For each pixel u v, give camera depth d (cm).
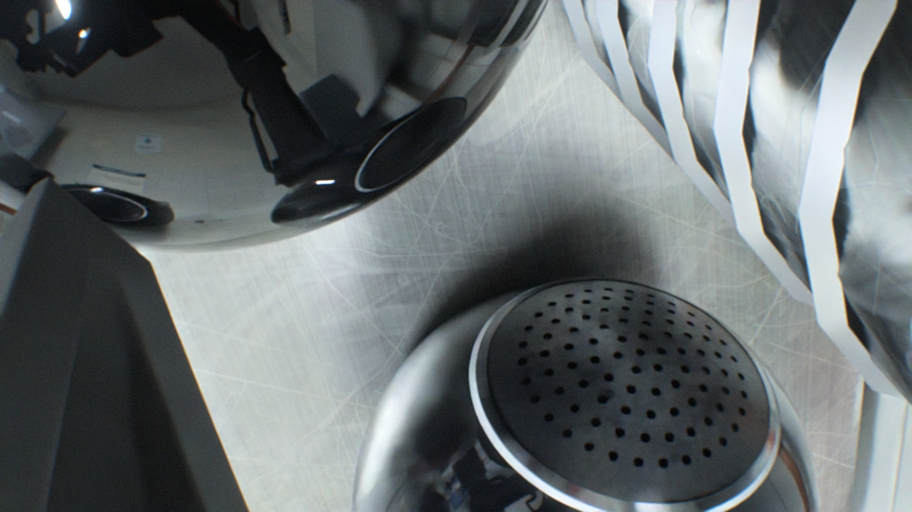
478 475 18.7
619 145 23.3
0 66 9.5
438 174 22.6
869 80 9.9
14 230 5.9
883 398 42.0
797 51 11.1
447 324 22.5
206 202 11.3
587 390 18.9
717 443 18.7
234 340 23.7
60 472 5.2
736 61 12.2
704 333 20.7
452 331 21.8
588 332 20.0
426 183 22.6
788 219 12.3
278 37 9.7
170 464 5.8
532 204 23.7
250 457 25.9
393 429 20.8
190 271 22.4
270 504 27.1
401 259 23.6
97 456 5.6
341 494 27.5
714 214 25.2
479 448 18.9
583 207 24.1
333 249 23.0
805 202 11.0
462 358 20.6
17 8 9.1
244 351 24.0
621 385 19.0
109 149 10.3
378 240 23.2
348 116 10.8
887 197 9.7
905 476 41.9
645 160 23.7
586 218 24.3
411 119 11.6
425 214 23.1
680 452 18.4
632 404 18.8
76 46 9.3
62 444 5.4
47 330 5.2
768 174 12.5
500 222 23.7
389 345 25.0
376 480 20.7
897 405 40.9
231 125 10.3
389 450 20.6
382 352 25.0
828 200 10.8
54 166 10.5
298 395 25.2
